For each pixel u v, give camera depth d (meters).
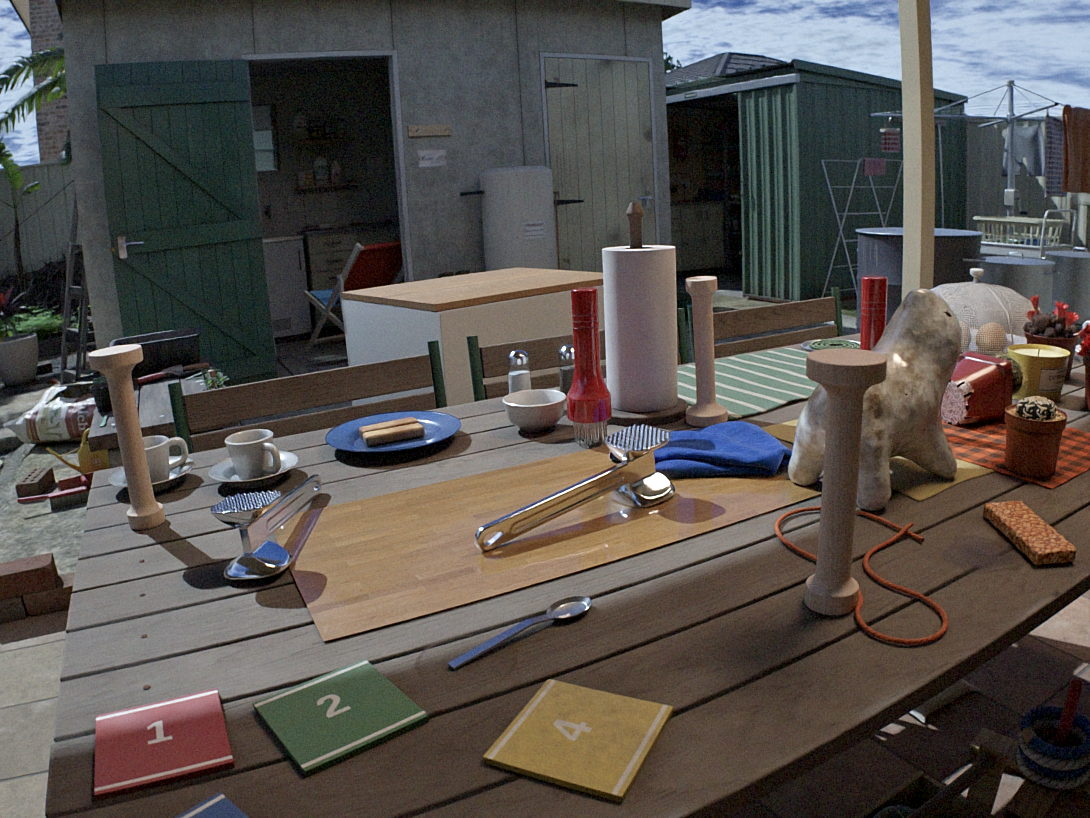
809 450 0.814
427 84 4.963
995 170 7.340
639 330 1.083
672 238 9.012
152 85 4.043
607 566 0.697
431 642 0.589
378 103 6.857
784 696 0.492
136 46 4.094
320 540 0.776
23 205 8.689
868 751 1.412
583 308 0.980
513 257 5.015
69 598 2.109
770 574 0.659
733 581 0.653
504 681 0.535
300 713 0.494
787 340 1.827
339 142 6.742
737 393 1.232
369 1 4.664
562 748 0.453
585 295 0.976
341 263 6.460
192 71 4.189
